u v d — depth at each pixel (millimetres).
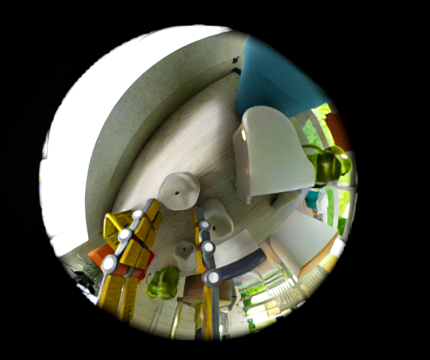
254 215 189
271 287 793
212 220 131
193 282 318
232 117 158
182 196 132
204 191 194
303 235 550
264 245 1113
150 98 103
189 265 160
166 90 108
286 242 675
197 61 74
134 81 57
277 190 74
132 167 206
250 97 88
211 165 183
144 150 194
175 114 171
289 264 538
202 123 169
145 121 145
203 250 59
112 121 83
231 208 193
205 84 146
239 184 121
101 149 100
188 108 165
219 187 188
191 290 272
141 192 215
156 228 93
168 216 216
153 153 193
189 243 213
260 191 77
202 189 193
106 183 164
